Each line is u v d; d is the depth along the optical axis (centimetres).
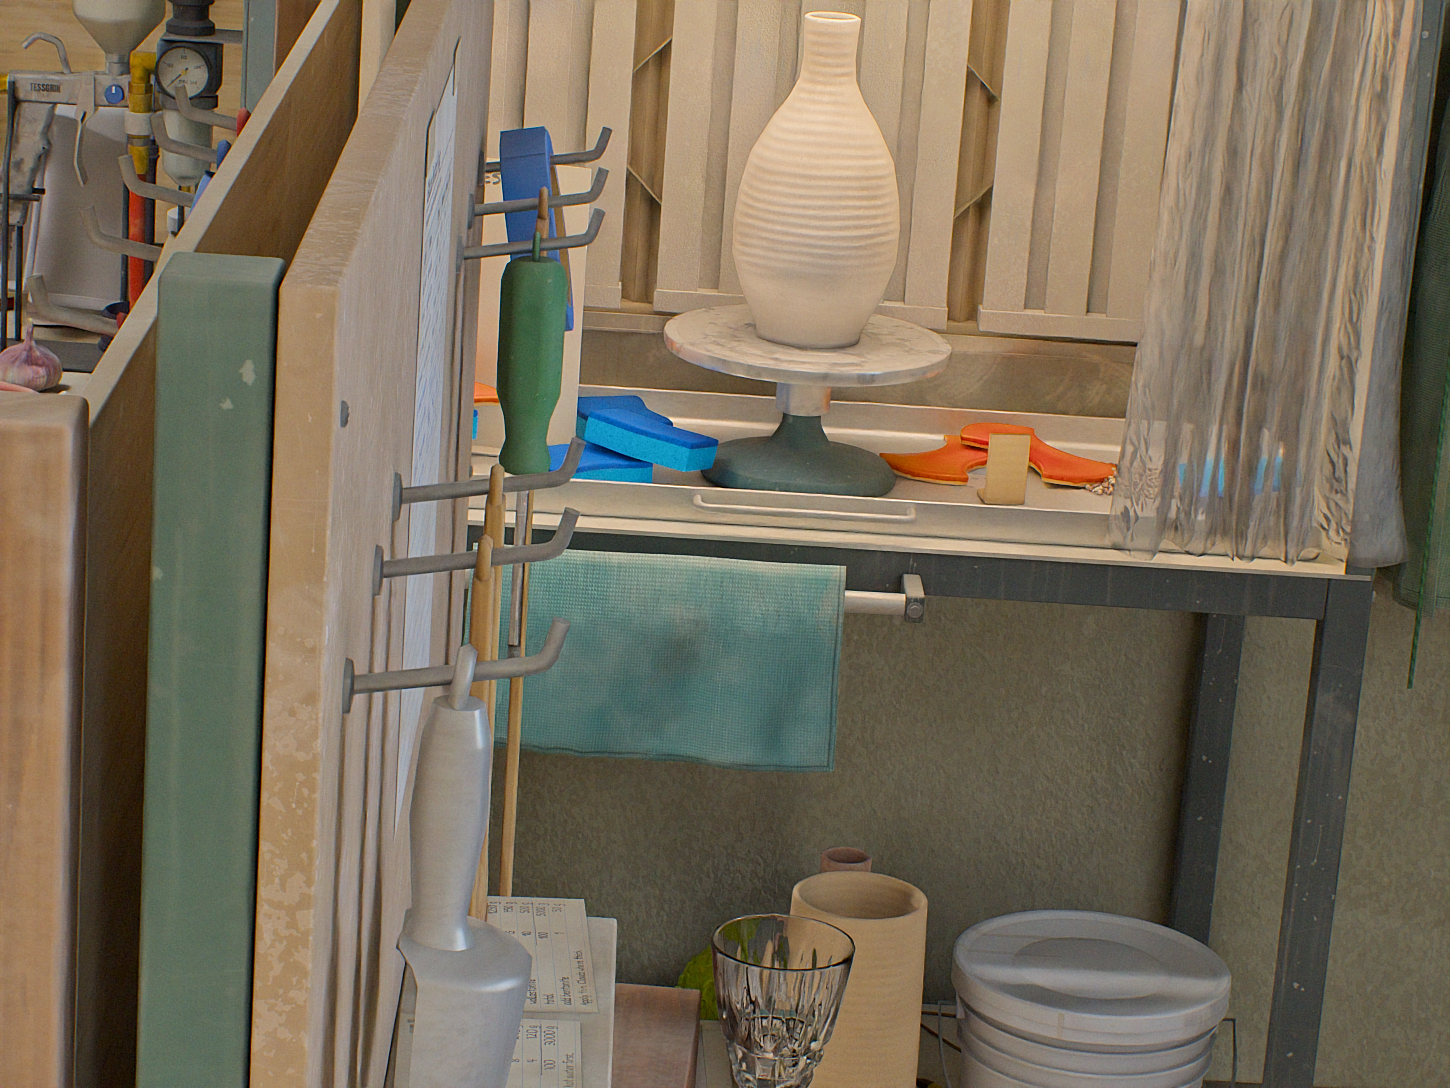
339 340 102.5
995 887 392.1
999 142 341.8
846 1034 331.2
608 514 316.9
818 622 308.9
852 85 321.1
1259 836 390.8
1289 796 389.6
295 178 165.8
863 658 384.8
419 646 158.9
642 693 310.6
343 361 104.3
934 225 343.7
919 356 324.3
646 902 392.0
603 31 338.4
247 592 104.5
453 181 164.3
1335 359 337.0
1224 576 316.0
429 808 113.4
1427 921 393.7
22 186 338.6
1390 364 310.9
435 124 144.0
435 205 149.1
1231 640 378.7
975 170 348.7
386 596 132.6
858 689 385.8
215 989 107.9
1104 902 392.7
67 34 364.4
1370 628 384.6
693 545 314.7
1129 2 339.8
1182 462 346.7
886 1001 331.0
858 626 383.9
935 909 392.7
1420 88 304.5
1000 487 327.9
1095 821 390.1
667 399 347.8
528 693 309.7
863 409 348.3
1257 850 391.2
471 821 113.5
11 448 101.9
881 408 348.3
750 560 315.2
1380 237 320.5
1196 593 316.4
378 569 124.1
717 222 344.9
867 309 324.5
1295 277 353.8
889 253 323.1
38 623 103.3
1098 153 342.2
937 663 385.1
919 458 337.4
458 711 112.8
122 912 119.8
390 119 126.7
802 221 318.7
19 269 345.6
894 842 390.5
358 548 115.7
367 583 121.3
